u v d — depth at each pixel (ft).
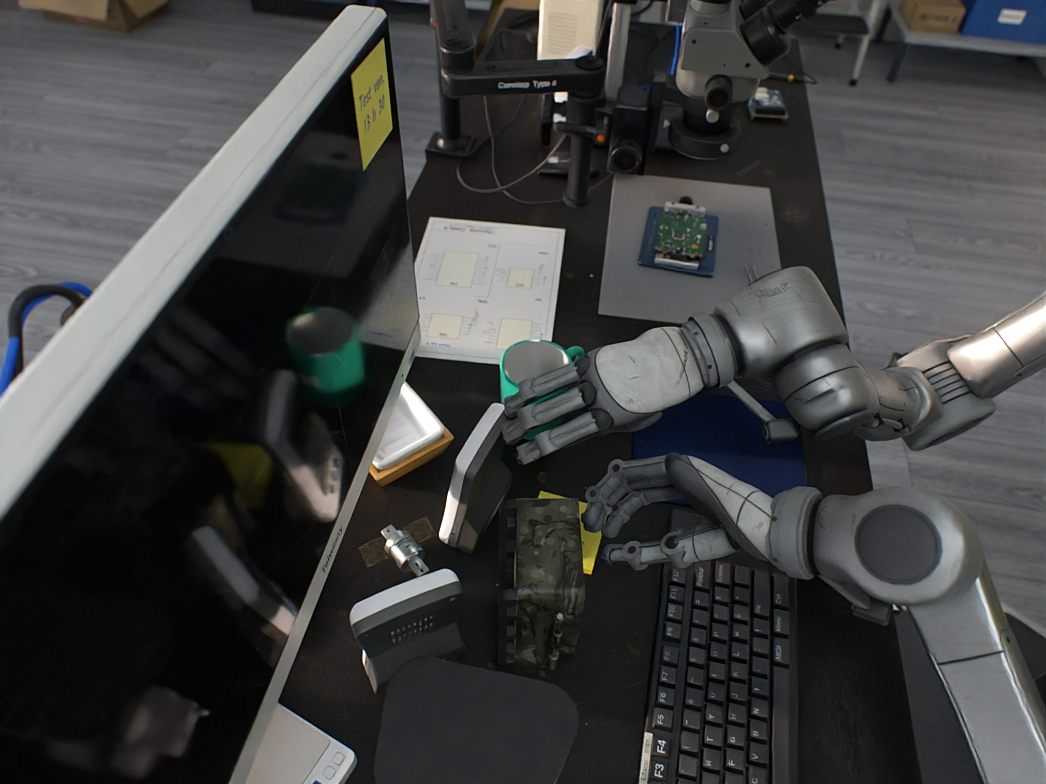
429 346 3.105
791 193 3.989
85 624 0.992
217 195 1.222
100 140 8.590
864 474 2.740
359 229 1.798
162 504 1.132
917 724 3.668
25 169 8.136
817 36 11.303
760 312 1.972
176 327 1.096
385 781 1.528
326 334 1.690
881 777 2.042
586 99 3.137
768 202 3.911
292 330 1.504
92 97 9.256
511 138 4.271
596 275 3.463
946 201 8.361
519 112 4.480
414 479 2.653
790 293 1.954
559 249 3.579
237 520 1.390
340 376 1.824
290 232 1.426
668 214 3.660
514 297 3.333
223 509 1.328
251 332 1.331
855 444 2.834
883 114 9.696
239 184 1.248
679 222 3.618
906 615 4.057
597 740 2.081
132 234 7.430
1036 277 7.484
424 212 3.752
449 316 3.233
